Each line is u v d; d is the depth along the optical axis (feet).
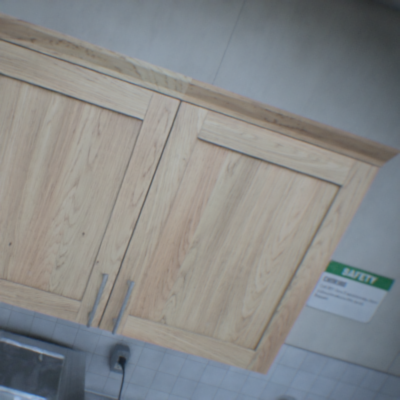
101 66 2.102
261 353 2.684
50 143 2.272
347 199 2.337
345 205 2.349
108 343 3.892
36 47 2.080
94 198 2.374
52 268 2.523
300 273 2.492
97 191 2.360
